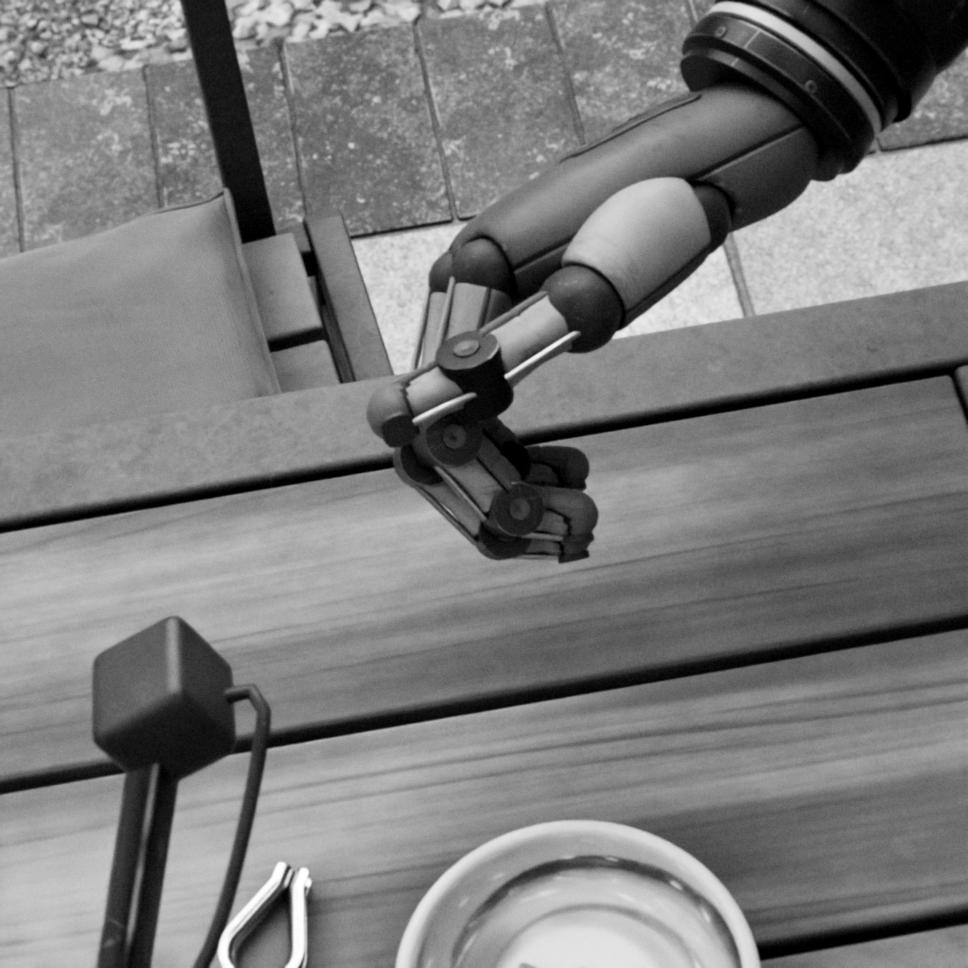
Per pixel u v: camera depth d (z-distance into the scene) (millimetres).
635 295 655
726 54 687
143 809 515
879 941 692
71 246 1189
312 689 749
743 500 779
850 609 754
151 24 1982
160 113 1921
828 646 753
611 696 742
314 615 764
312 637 760
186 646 518
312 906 708
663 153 670
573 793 724
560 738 735
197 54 1184
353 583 770
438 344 664
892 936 703
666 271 660
